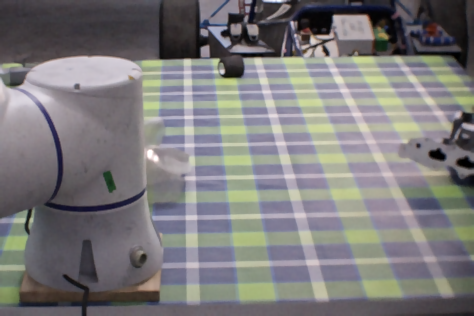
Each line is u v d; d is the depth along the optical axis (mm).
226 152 1989
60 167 1334
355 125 2120
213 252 1576
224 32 4504
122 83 1372
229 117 2189
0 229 1677
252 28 4287
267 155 1967
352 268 1510
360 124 2125
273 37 4263
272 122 2151
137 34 6655
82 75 1397
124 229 1433
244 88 2387
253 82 2431
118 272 1428
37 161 1307
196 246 1598
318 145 2012
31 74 1410
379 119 2153
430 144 1821
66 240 1425
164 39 5273
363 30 3850
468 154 1784
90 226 1416
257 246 1592
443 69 2506
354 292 1440
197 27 5278
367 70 2508
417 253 1549
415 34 4368
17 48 6405
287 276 1494
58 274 1430
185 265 1537
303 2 4850
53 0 7768
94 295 1433
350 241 1598
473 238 1592
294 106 2250
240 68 2454
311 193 1785
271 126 2127
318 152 1975
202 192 1803
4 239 1640
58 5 7588
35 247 1459
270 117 2182
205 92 2364
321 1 4845
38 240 1455
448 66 2531
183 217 1704
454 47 4106
